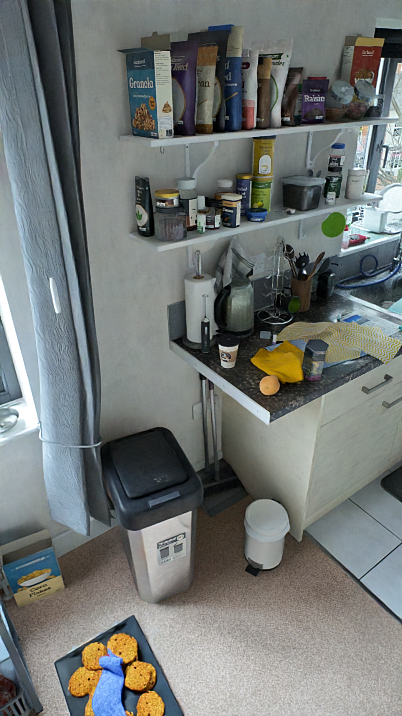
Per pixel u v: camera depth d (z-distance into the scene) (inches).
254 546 74.96
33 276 52.72
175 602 72.99
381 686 62.45
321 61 68.62
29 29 39.91
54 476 65.93
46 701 61.56
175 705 59.95
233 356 65.71
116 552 80.94
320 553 80.13
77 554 80.72
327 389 63.18
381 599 72.88
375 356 68.84
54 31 41.08
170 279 69.45
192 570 73.90
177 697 61.71
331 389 63.84
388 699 61.13
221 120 55.14
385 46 82.13
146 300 68.50
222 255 69.92
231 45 52.97
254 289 80.81
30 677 61.87
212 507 88.84
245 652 66.44
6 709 54.37
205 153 58.70
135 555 65.80
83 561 79.52
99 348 67.22
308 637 68.09
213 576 76.72
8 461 66.32
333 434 71.84
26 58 41.52
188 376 80.85
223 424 91.64
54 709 60.75
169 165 61.26
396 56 84.38
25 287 56.85
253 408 59.88
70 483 65.79
